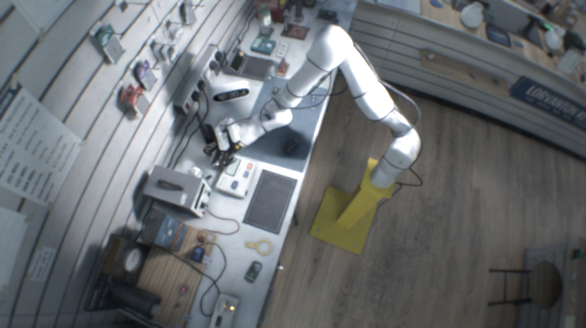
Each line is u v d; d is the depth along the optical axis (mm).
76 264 777
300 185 1161
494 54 1670
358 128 2245
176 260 1025
